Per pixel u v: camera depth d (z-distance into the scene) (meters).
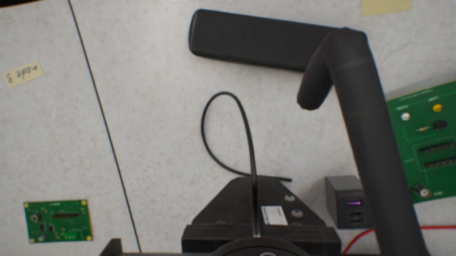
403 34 0.305
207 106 0.326
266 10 0.319
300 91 0.062
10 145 0.386
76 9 0.347
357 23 0.309
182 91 0.345
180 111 0.349
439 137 0.296
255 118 0.339
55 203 0.389
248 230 0.138
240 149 0.347
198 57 0.336
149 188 0.370
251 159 0.209
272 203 0.175
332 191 0.298
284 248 0.113
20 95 0.373
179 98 0.347
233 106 0.340
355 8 0.307
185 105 0.347
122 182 0.376
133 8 0.338
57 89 0.366
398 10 0.302
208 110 0.345
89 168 0.377
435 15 0.299
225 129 0.345
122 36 0.344
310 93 0.059
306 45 0.298
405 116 0.294
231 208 0.171
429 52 0.305
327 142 0.332
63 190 0.387
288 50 0.300
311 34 0.296
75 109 0.367
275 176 0.346
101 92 0.359
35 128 0.378
